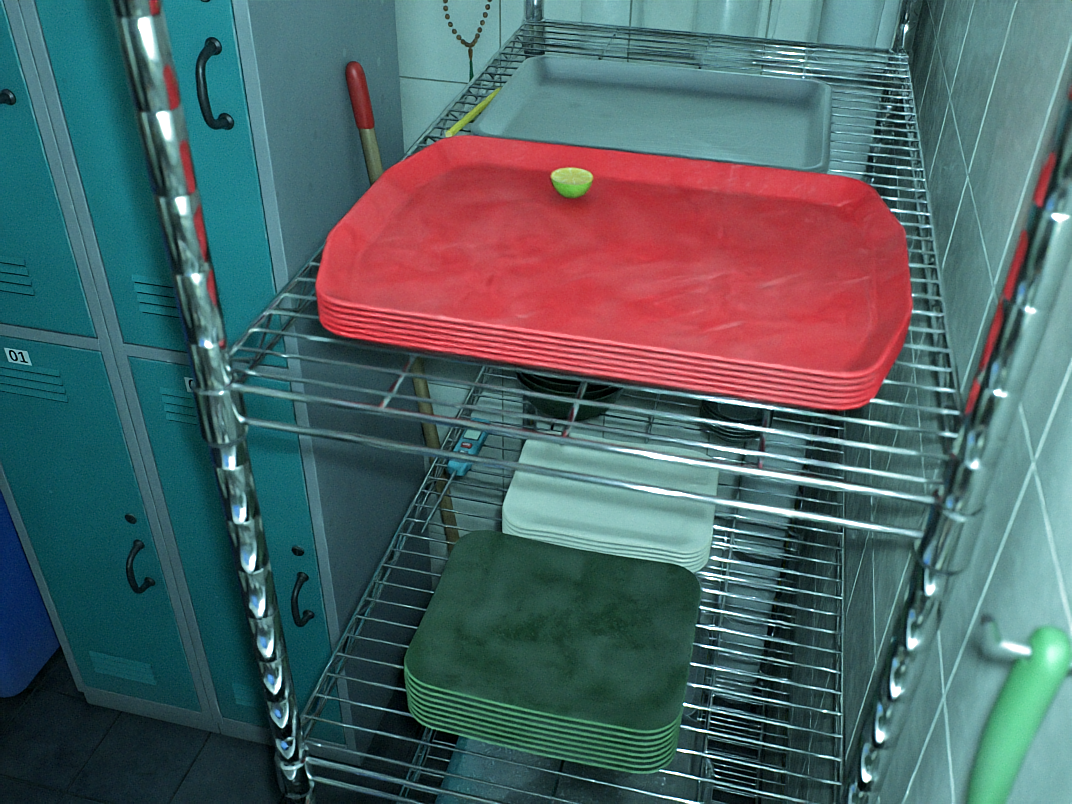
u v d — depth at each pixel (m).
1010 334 0.511
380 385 1.771
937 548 0.593
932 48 1.222
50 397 1.592
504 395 1.981
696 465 0.614
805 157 0.963
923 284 1.022
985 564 0.631
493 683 0.889
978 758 0.447
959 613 0.676
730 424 0.644
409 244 0.771
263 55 1.202
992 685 0.577
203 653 1.890
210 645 1.870
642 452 0.620
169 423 1.565
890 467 1.049
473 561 1.008
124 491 1.681
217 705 1.978
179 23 1.183
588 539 1.076
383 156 1.621
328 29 1.360
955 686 0.657
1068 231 0.474
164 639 1.894
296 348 1.420
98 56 1.233
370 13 1.486
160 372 1.508
